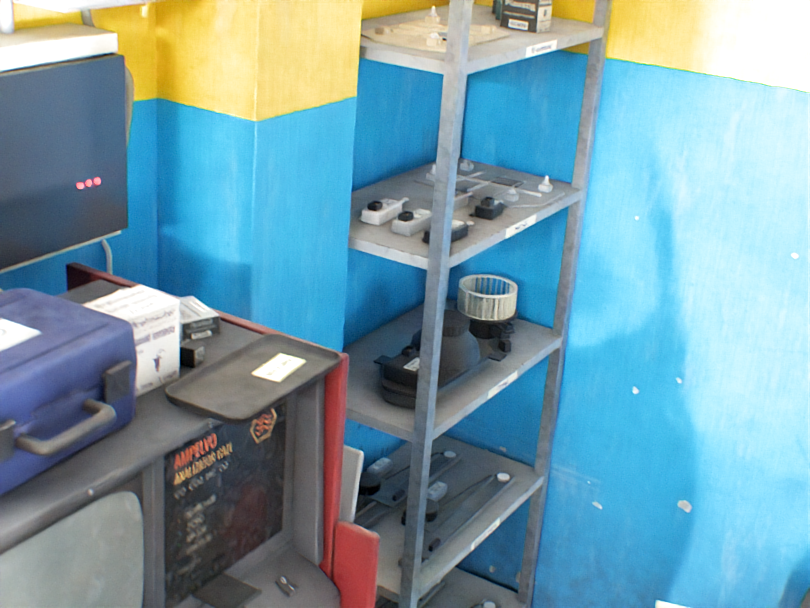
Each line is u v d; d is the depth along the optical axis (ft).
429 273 7.537
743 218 8.787
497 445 10.579
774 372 9.006
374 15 8.475
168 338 5.005
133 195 6.837
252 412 4.775
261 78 6.394
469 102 9.725
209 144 6.673
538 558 10.701
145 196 6.925
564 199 8.950
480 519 9.476
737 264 8.914
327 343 7.697
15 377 4.110
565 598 10.671
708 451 9.492
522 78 9.409
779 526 9.353
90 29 5.957
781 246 8.697
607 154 9.213
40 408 4.207
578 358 9.879
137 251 6.990
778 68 8.340
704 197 8.899
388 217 8.122
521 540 10.744
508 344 9.274
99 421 4.300
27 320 4.552
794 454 9.112
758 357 9.039
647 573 10.132
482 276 9.630
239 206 6.689
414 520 8.206
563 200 8.938
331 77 6.951
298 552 5.859
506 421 10.452
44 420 4.250
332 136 7.121
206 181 6.766
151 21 6.595
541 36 8.109
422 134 9.511
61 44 5.656
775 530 9.382
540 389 10.167
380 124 8.929
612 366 9.731
